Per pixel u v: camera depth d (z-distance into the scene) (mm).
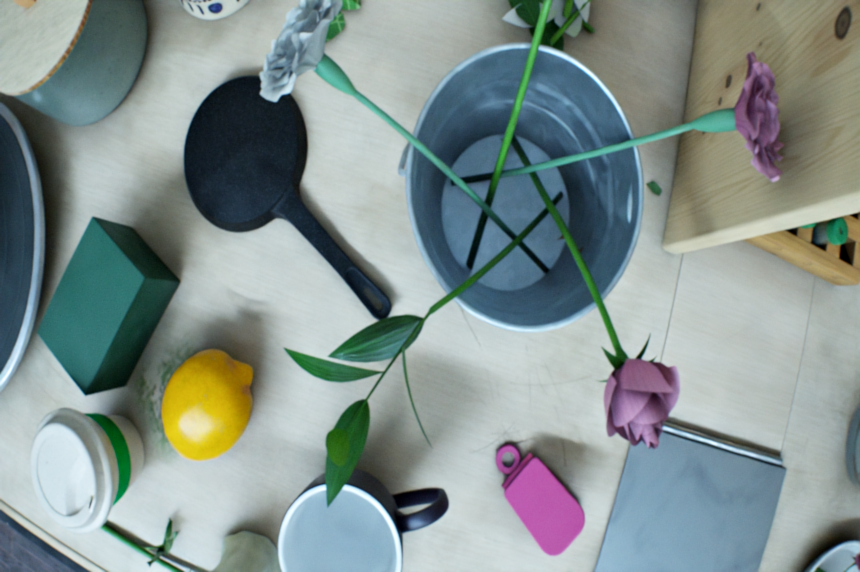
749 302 540
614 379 327
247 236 540
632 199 403
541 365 537
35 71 408
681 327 539
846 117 261
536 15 523
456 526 533
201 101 544
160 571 530
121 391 535
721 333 539
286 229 540
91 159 542
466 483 534
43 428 421
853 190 248
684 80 546
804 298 540
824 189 277
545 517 496
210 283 539
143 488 533
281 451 534
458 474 534
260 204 525
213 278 539
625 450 535
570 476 534
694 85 524
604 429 536
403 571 531
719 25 477
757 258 541
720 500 530
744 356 538
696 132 500
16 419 534
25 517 532
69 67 428
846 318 539
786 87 338
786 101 336
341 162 542
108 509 433
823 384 537
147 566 530
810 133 300
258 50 545
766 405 537
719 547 528
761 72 303
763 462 531
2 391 534
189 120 543
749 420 536
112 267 459
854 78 255
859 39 251
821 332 539
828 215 285
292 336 538
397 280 539
